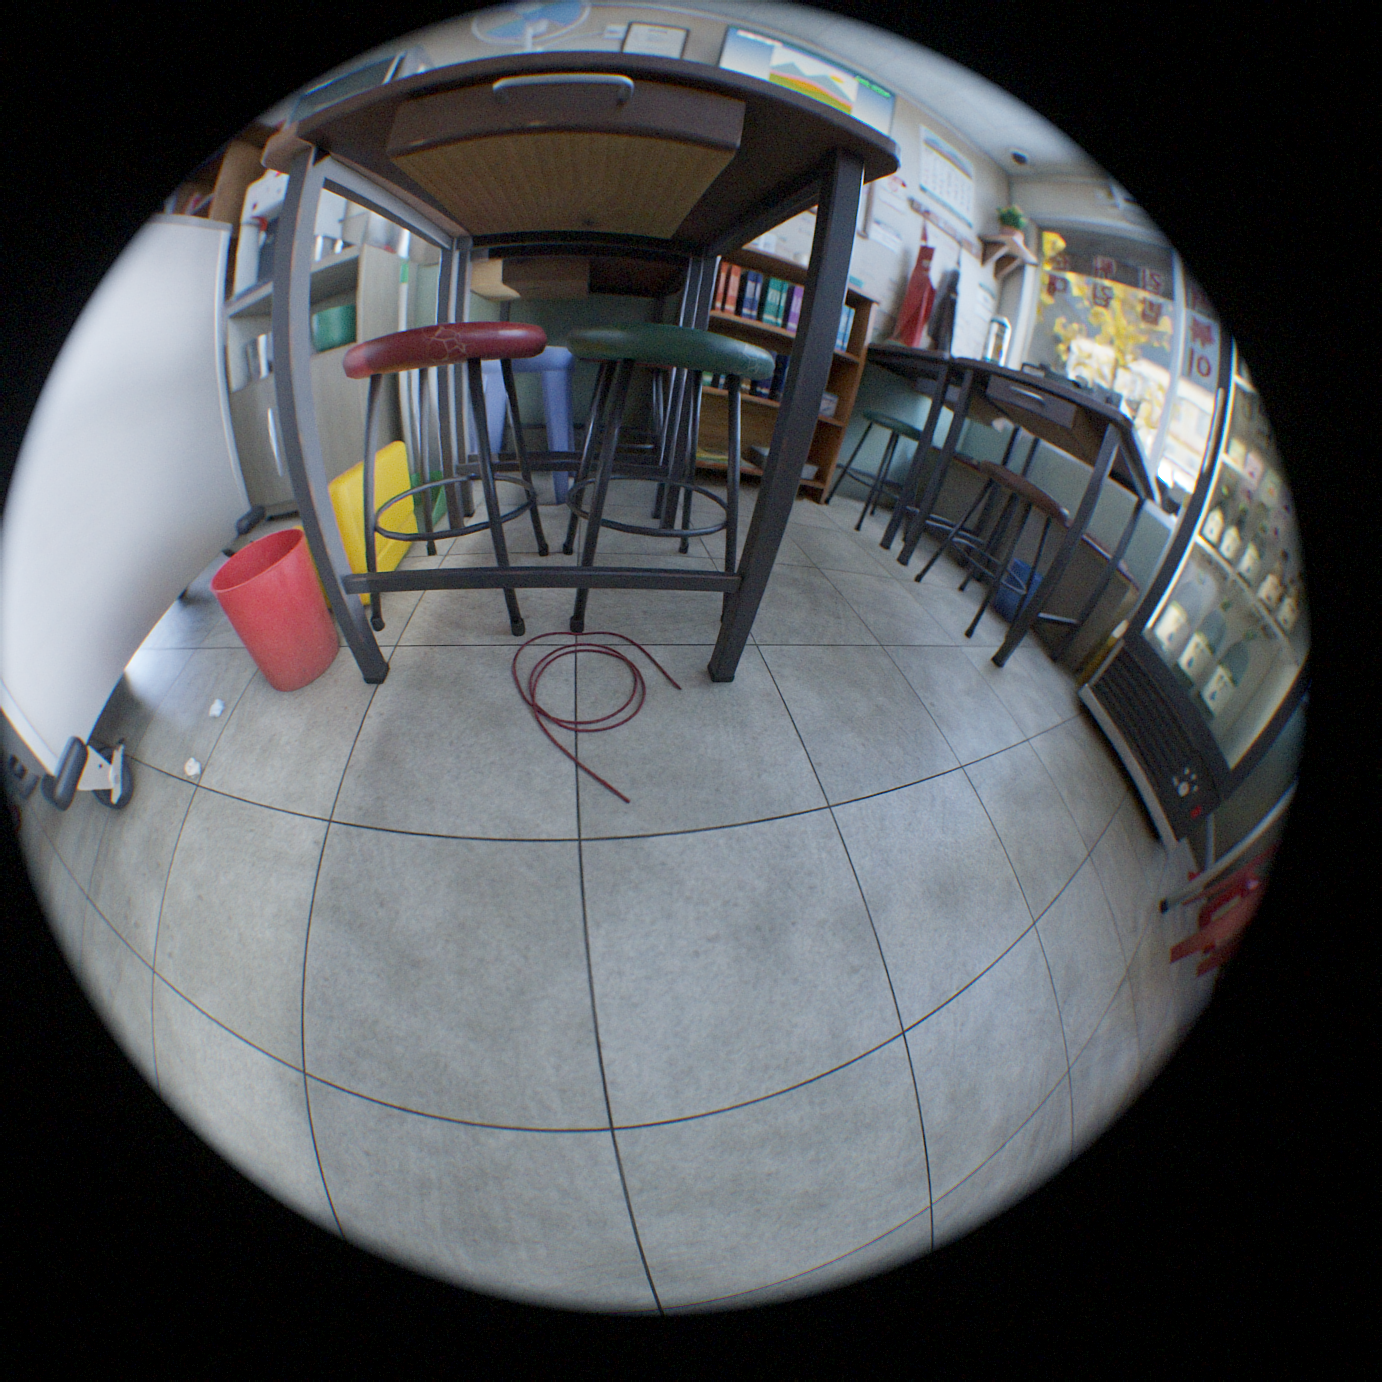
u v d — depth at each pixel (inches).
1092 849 11.88
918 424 51.56
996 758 18.70
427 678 18.78
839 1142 3.96
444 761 15.33
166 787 8.13
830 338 9.59
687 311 24.07
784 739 18.86
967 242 21.89
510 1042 7.36
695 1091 6.60
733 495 20.48
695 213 12.25
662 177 6.37
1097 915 7.94
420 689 18.13
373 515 17.07
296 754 13.36
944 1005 7.83
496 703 18.32
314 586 15.98
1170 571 10.56
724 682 21.53
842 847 14.34
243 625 12.04
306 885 9.18
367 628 16.17
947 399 35.39
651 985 9.76
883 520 56.37
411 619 22.21
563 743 17.18
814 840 14.61
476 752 16.02
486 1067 6.38
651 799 15.61
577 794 15.33
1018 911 10.40
